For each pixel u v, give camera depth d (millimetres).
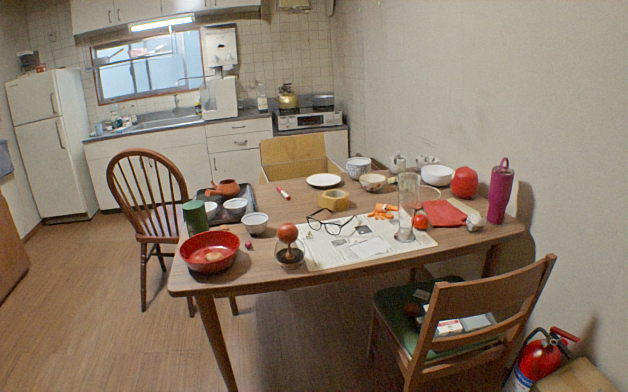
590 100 719
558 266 911
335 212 1264
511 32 978
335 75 3382
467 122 1367
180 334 1624
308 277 911
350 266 935
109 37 2929
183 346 1543
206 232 1048
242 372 1391
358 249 1007
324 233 1118
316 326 1653
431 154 1735
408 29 1728
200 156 3029
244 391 1290
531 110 971
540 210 989
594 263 758
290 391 1284
